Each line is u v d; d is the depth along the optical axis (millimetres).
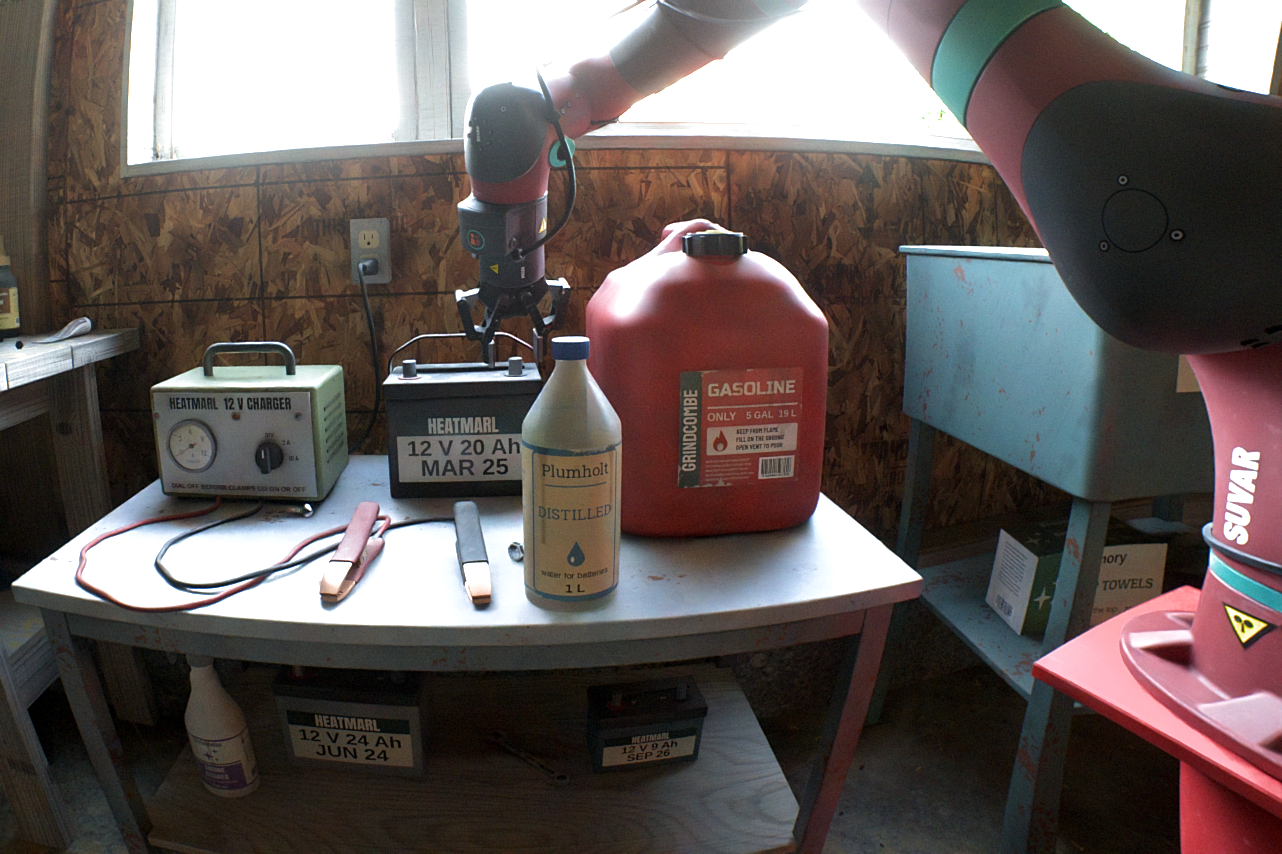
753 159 1237
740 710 995
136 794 711
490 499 952
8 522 1310
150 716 1221
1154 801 805
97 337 1173
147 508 914
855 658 625
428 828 783
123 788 685
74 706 673
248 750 841
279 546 801
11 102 1230
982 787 848
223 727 814
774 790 778
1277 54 1135
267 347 993
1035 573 774
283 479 926
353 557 703
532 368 1021
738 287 758
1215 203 210
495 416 948
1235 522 321
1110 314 261
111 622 659
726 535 778
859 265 1243
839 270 1246
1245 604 315
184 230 1297
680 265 785
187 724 818
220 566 740
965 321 876
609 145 1236
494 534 830
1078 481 596
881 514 1282
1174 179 218
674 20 696
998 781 853
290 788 858
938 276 950
